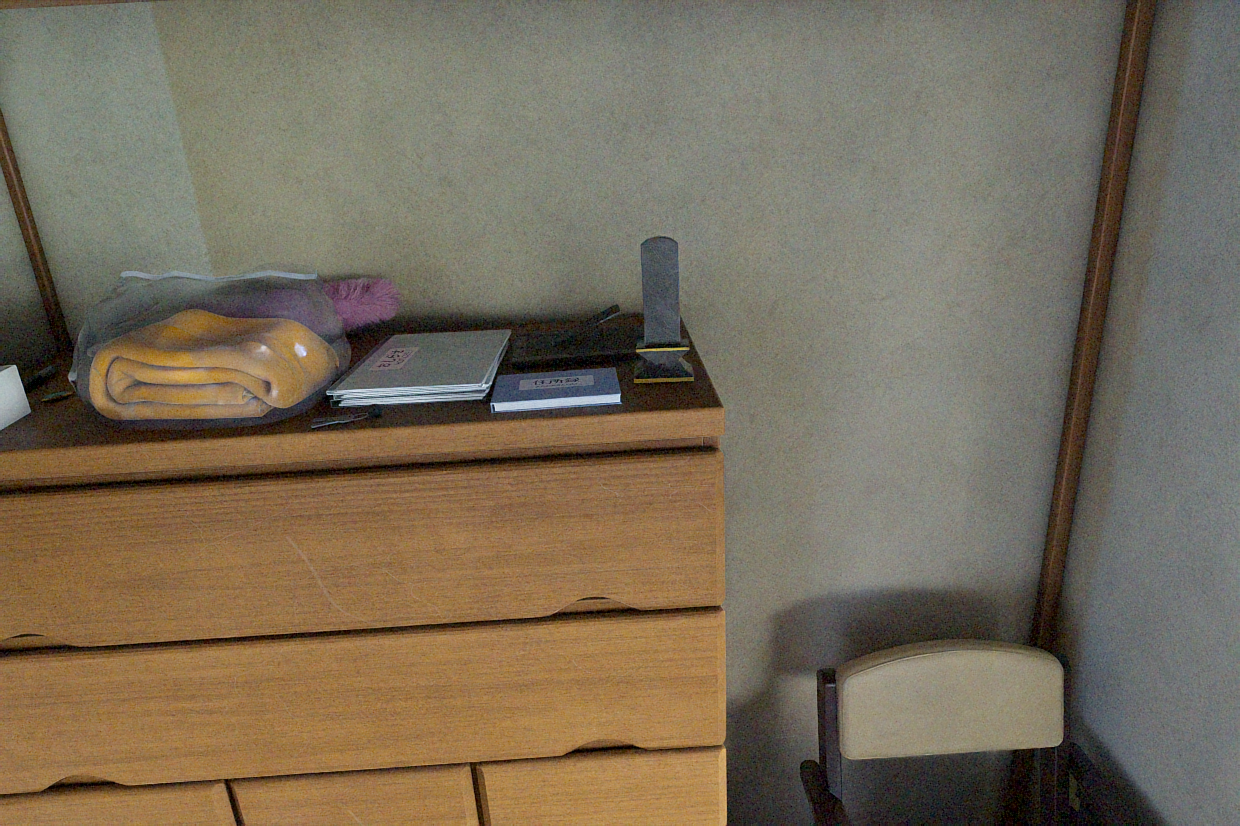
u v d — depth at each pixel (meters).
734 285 1.424
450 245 1.382
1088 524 1.530
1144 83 1.301
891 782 1.840
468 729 1.090
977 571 1.651
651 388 1.025
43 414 1.055
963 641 1.447
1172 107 1.242
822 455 1.546
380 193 1.348
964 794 1.860
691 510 0.987
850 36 1.290
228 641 1.039
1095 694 1.541
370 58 1.276
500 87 1.297
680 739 1.110
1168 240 1.269
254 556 0.987
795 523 1.596
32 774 1.090
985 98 1.331
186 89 1.281
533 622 1.044
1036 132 1.353
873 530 1.608
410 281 1.401
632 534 0.995
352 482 0.957
